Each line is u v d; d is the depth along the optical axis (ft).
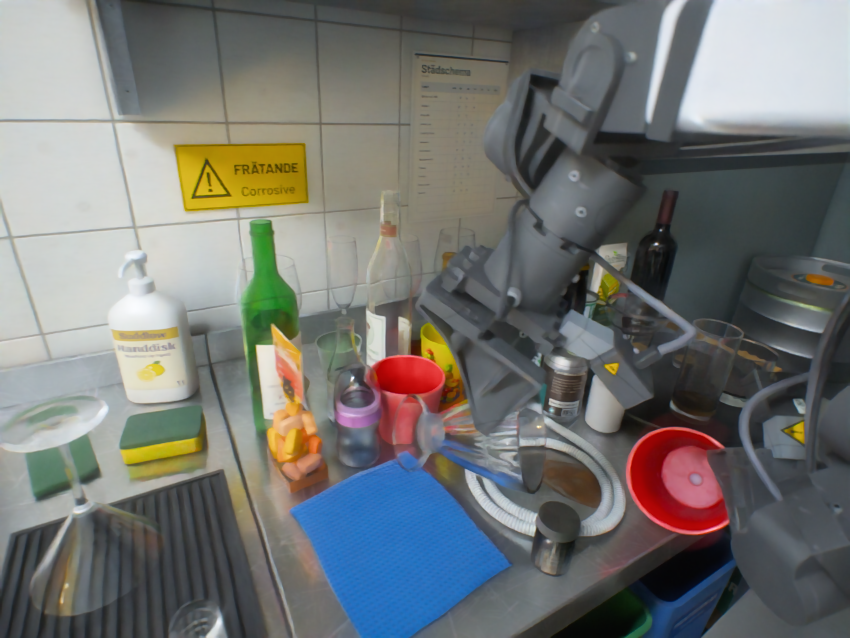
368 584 1.553
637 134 0.935
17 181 2.087
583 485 2.002
